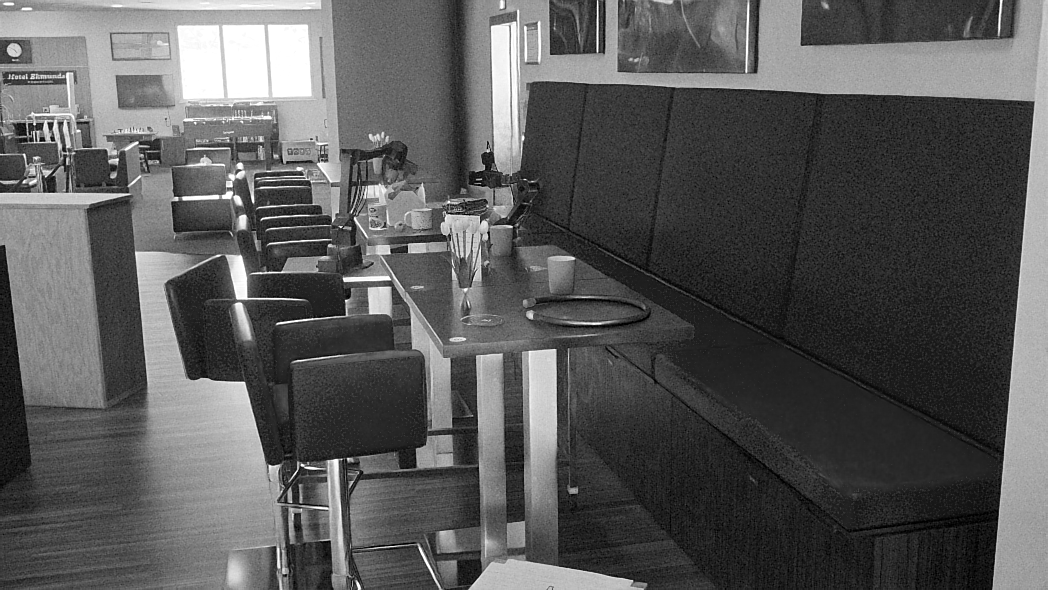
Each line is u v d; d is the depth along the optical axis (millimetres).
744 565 3247
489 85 9240
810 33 3760
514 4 8172
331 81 8959
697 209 4556
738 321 4129
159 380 5913
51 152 14481
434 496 4258
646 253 5110
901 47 3327
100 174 12867
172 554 3783
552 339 2586
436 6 9877
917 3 3145
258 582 3540
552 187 6743
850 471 2591
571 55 6792
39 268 5322
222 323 3210
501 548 3705
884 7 3311
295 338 2931
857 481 2530
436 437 4674
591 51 6214
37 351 5426
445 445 4692
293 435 2565
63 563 3727
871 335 3245
